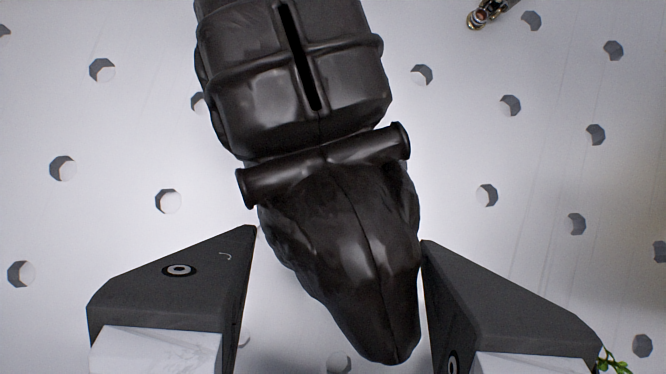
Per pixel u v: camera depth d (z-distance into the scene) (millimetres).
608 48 305
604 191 283
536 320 111
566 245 276
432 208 269
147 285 108
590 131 298
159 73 259
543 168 280
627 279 278
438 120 275
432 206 269
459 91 279
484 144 277
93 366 94
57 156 247
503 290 127
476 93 280
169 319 100
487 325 106
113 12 260
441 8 284
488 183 275
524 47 288
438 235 267
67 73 253
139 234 247
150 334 99
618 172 286
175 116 257
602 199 282
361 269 131
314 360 251
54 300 239
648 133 291
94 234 245
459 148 275
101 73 267
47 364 235
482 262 268
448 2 285
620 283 277
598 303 274
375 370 254
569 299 272
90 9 258
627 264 279
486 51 284
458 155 274
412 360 257
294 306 253
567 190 280
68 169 258
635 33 299
